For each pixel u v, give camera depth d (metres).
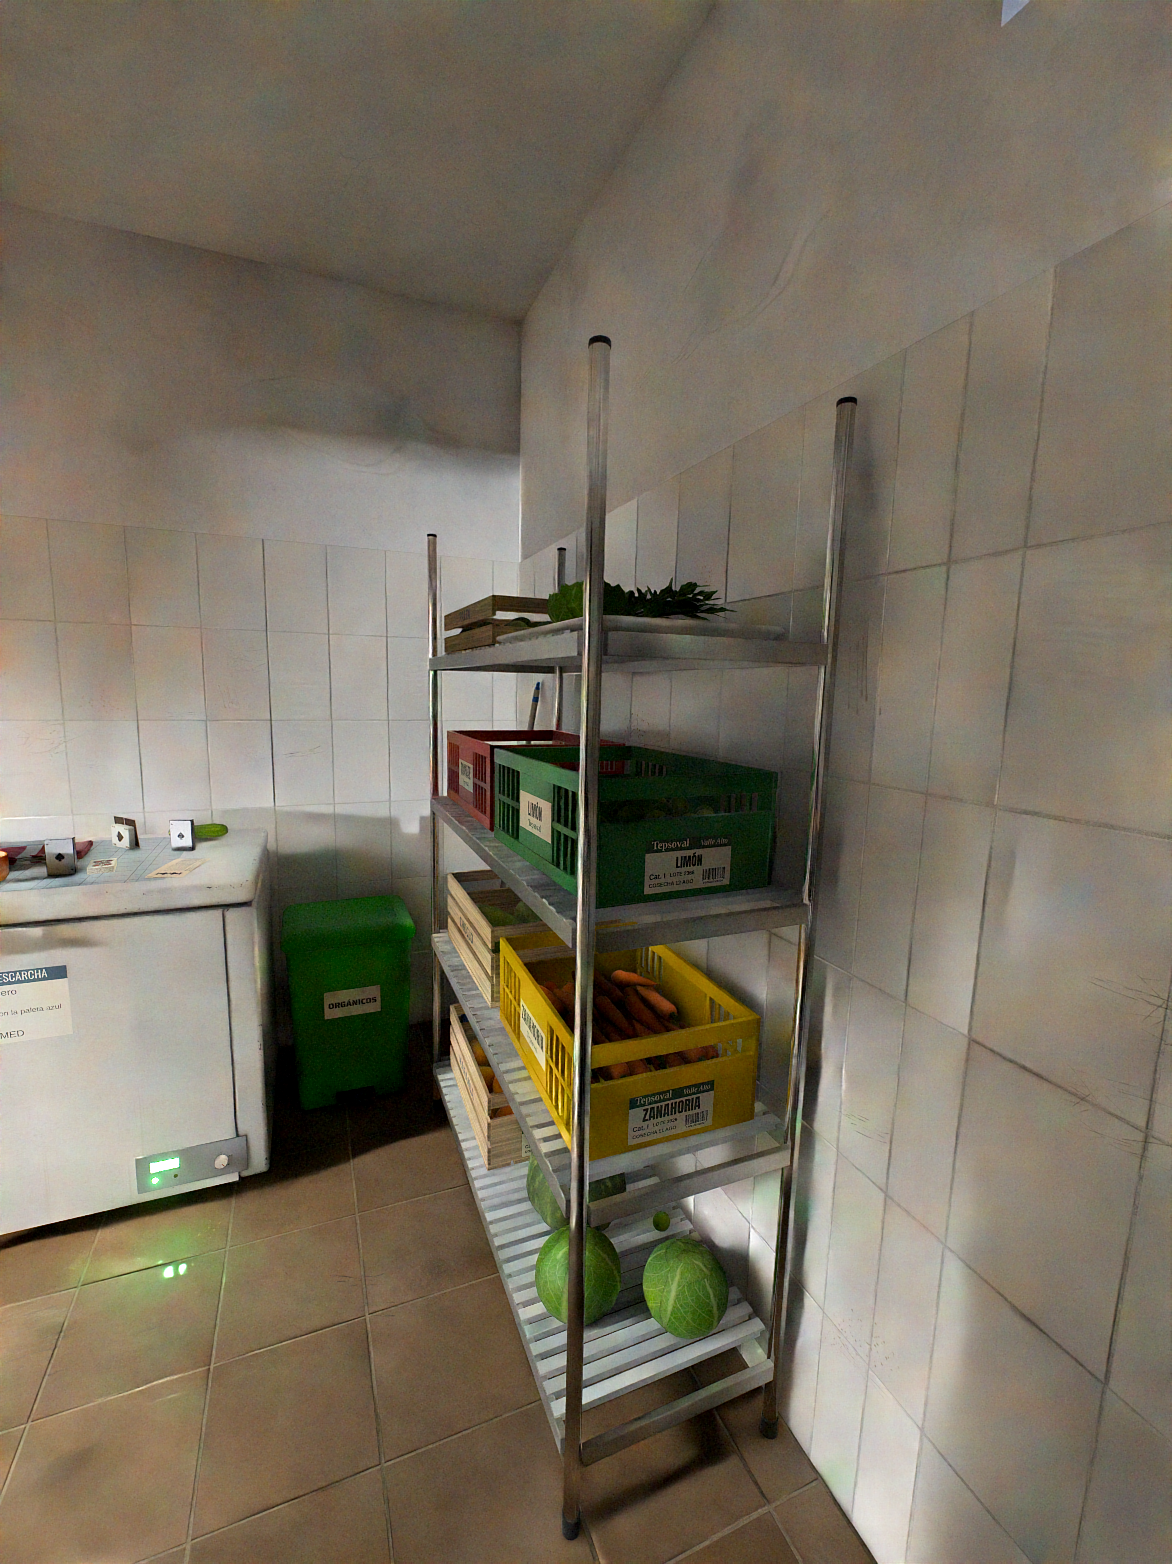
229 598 2.204
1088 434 0.702
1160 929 0.658
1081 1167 0.734
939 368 0.861
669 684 1.531
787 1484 1.134
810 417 1.081
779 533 1.162
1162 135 0.634
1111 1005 0.701
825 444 1.053
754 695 1.242
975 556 0.827
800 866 1.141
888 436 0.940
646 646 0.877
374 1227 1.659
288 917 2.154
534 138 1.609
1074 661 0.723
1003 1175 0.819
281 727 2.320
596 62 1.408
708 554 1.365
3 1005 1.475
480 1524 1.071
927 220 0.873
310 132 1.604
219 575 2.184
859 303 0.984
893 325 0.929
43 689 2.047
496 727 2.616
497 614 2.553
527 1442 1.190
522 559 2.518
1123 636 0.679
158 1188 1.651
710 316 1.335
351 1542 1.044
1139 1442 0.688
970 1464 0.873
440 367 2.354
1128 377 0.666
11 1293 1.454
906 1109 0.952
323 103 1.522
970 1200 0.862
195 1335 1.372
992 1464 0.844
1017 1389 0.810
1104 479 0.689
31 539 1.984
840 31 0.997
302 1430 1.201
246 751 2.289
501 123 1.568
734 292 1.260
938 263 0.861
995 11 0.778
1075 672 0.723
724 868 1.078
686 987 1.366
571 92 1.482
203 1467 1.139
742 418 1.251
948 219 0.845
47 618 2.026
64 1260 1.541
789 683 1.152
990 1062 0.830
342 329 2.221
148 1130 1.626
